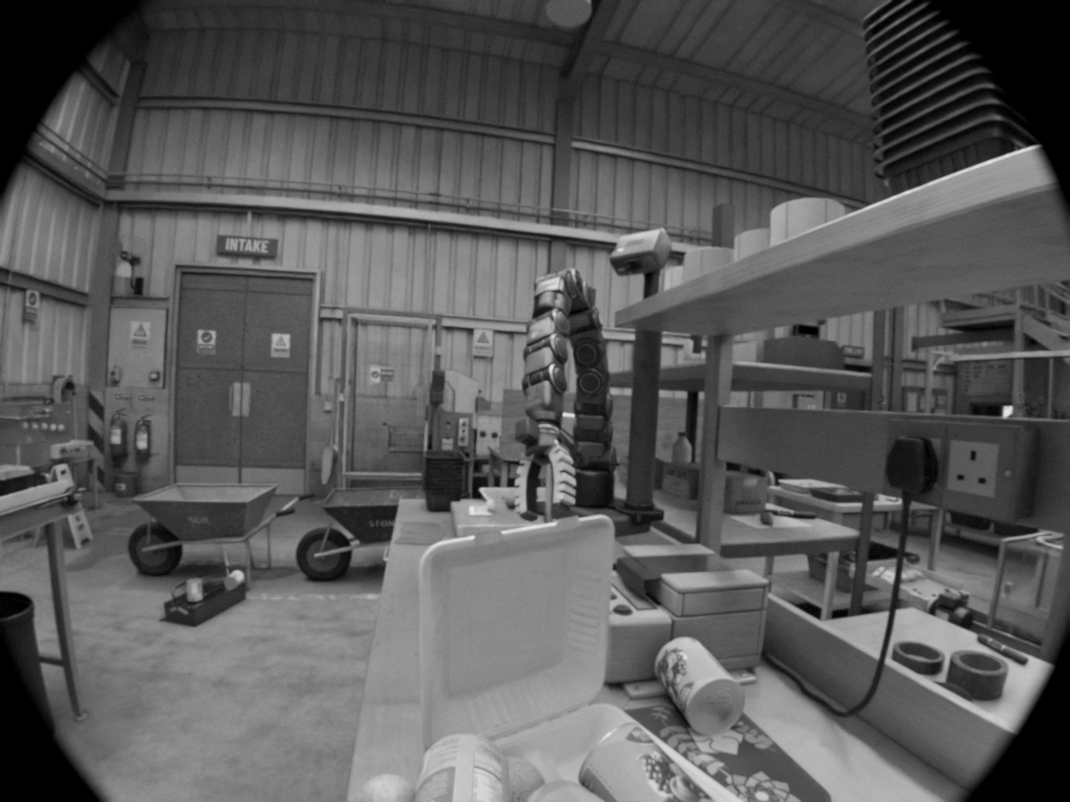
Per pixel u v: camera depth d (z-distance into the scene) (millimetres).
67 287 4559
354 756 505
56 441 3700
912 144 380
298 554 3151
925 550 4452
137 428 5107
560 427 661
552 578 548
